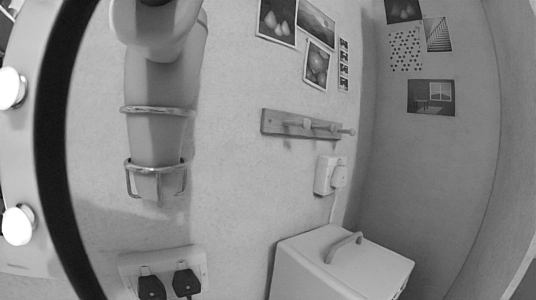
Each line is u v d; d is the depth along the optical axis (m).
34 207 0.097
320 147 0.448
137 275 0.199
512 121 0.181
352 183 0.587
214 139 0.287
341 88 0.463
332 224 0.448
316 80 0.400
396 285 0.215
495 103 0.272
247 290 0.383
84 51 0.143
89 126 0.170
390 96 0.569
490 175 0.295
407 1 0.440
